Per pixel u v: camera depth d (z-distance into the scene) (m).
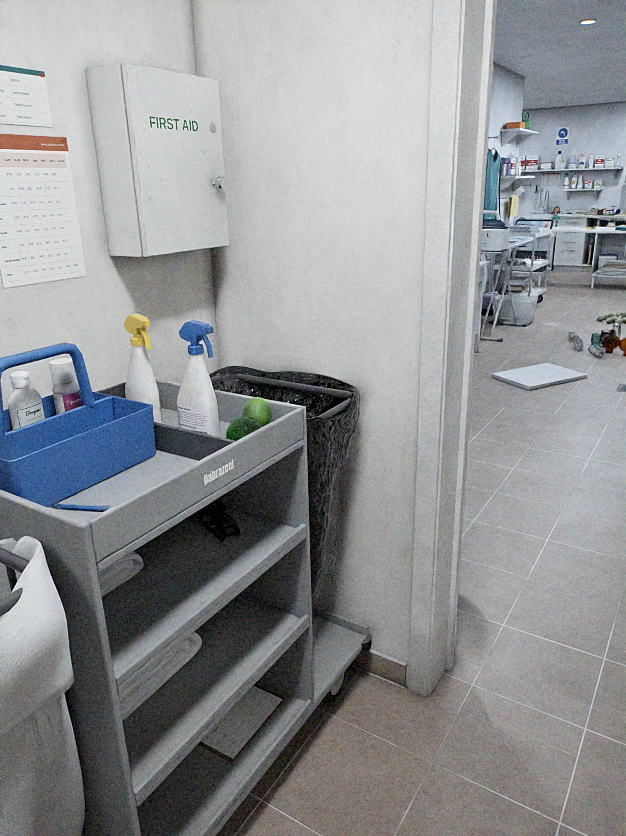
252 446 1.205
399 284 1.533
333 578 1.817
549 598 2.305
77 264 1.445
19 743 0.888
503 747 1.703
